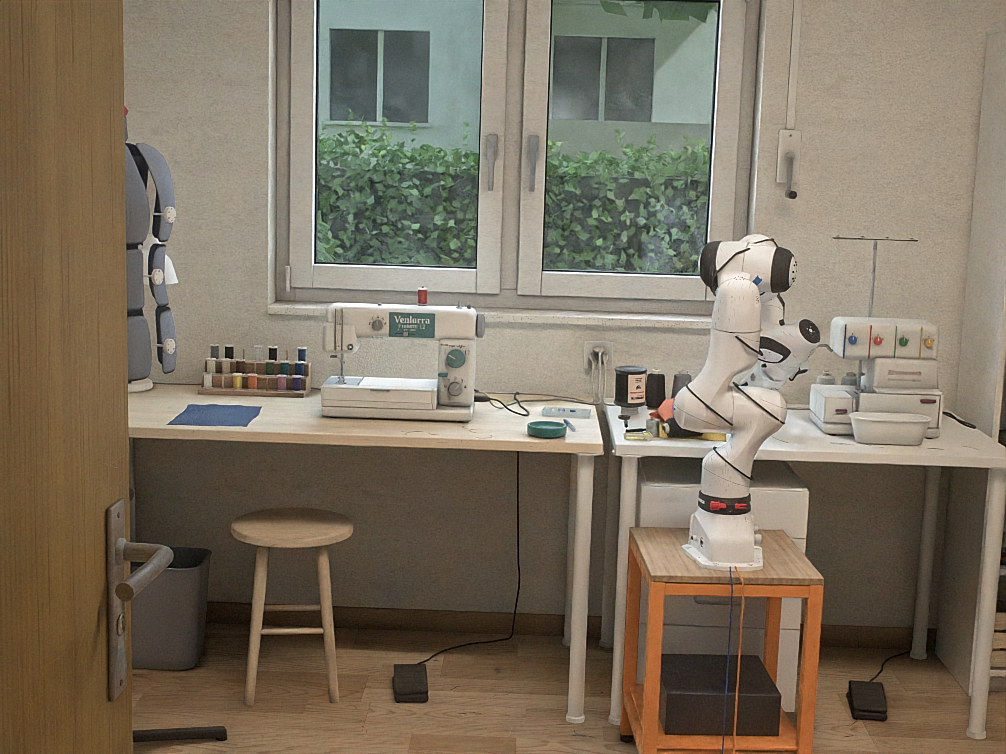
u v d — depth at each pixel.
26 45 1.178
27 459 1.216
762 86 4.053
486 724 3.658
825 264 4.131
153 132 4.118
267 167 4.126
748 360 3.184
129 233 3.106
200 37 4.070
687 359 4.187
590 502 3.596
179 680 3.888
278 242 4.272
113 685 1.455
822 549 4.272
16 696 1.213
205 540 4.316
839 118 4.062
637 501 3.686
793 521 3.583
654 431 3.629
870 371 3.782
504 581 4.314
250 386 4.034
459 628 4.329
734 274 3.204
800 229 4.116
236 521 3.775
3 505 1.169
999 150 3.844
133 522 4.231
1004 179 3.795
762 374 3.700
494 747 3.522
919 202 4.095
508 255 4.260
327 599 3.728
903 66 4.034
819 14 4.016
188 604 3.915
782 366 3.632
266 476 4.279
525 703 3.803
